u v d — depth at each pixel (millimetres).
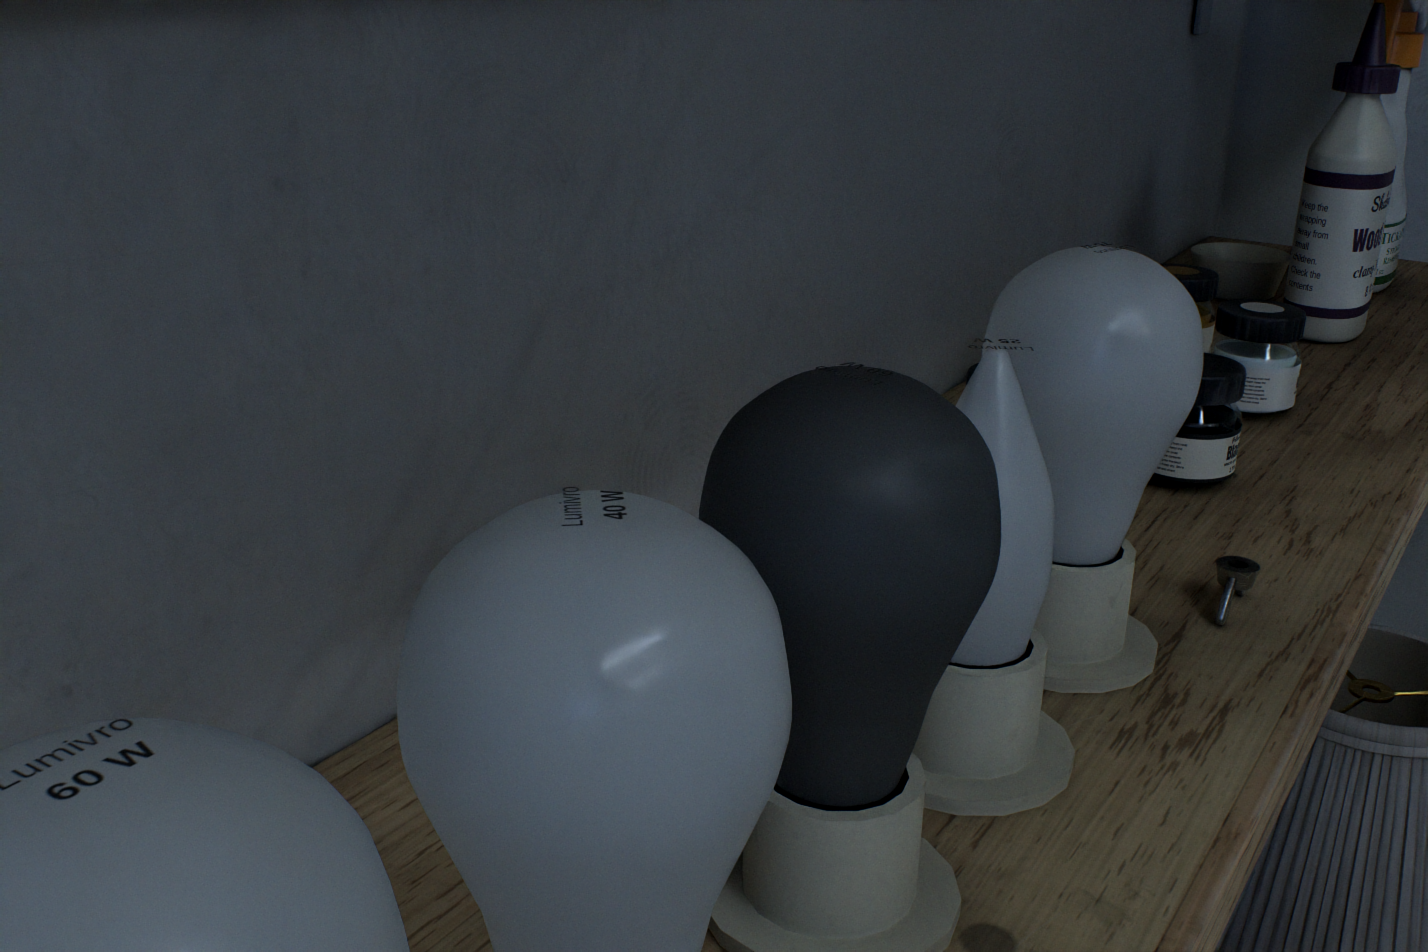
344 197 323
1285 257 828
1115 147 789
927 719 340
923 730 342
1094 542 386
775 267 496
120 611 295
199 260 293
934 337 628
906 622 251
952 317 641
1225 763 357
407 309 347
